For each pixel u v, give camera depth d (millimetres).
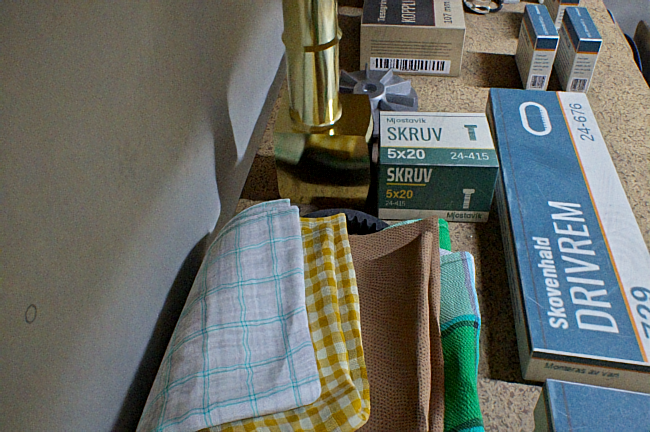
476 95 548
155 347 347
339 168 414
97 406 281
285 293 331
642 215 417
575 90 535
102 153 270
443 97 547
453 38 549
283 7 359
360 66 584
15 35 204
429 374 281
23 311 219
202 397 273
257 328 314
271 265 342
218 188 449
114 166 282
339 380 290
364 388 293
